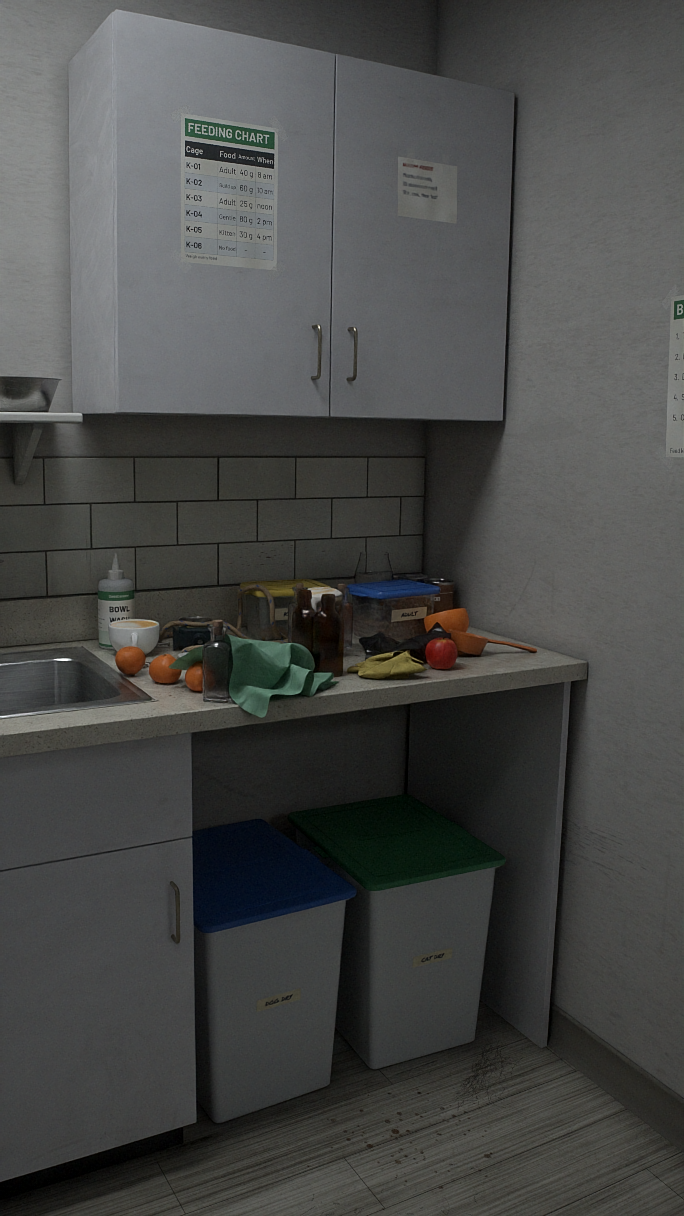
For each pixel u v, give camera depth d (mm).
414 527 2653
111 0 2090
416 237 2155
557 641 2242
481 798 2464
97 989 1757
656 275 1918
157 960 1805
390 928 2163
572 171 2095
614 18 1957
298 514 2485
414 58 2448
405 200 2125
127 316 1888
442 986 2261
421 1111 2095
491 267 2258
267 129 1959
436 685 1973
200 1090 2083
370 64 2041
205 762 2477
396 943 2179
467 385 2276
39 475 2173
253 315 2007
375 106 2061
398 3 2405
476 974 2298
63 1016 1734
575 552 2172
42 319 2131
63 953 1716
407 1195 1856
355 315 2115
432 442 2612
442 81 2126
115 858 1736
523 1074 2223
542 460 2245
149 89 1839
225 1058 2013
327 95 2007
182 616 2370
